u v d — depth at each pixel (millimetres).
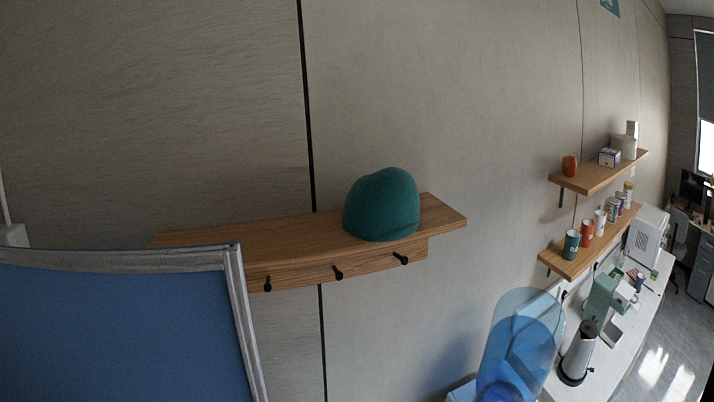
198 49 666
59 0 586
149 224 721
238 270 328
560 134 823
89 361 359
